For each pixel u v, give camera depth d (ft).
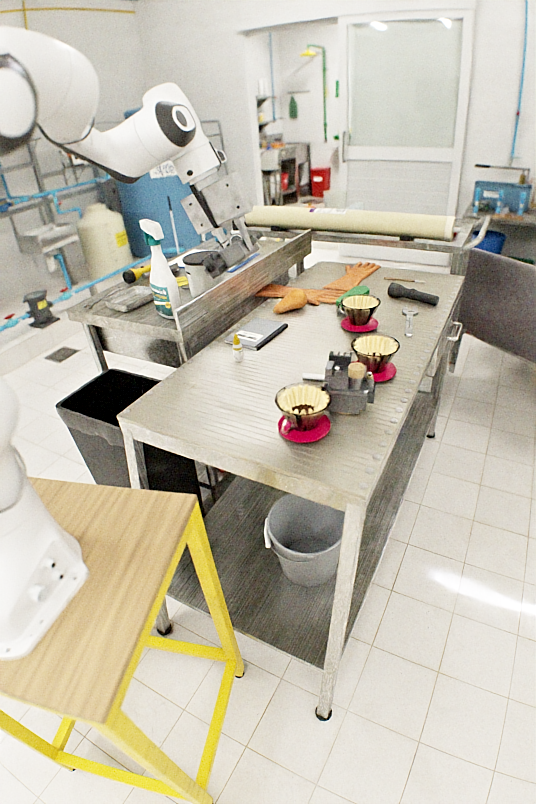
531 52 9.014
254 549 4.335
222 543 4.417
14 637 1.786
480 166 10.626
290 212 6.181
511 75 9.538
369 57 10.766
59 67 1.529
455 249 5.301
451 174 11.421
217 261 2.673
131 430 3.250
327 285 5.077
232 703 3.788
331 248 15.140
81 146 2.118
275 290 5.078
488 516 5.348
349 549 2.684
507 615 4.276
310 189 23.717
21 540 1.829
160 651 4.221
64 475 6.434
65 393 8.349
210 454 2.935
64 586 2.031
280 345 3.994
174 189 12.474
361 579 3.990
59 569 2.012
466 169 11.317
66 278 11.607
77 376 8.862
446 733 3.442
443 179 11.627
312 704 3.746
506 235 11.782
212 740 3.180
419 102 10.889
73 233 10.712
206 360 3.841
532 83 9.420
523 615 4.254
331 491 2.558
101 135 2.311
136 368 8.972
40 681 1.680
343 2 10.189
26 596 1.831
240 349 3.721
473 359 8.461
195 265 4.191
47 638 1.841
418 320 4.250
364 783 3.188
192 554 2.754
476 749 3.304
